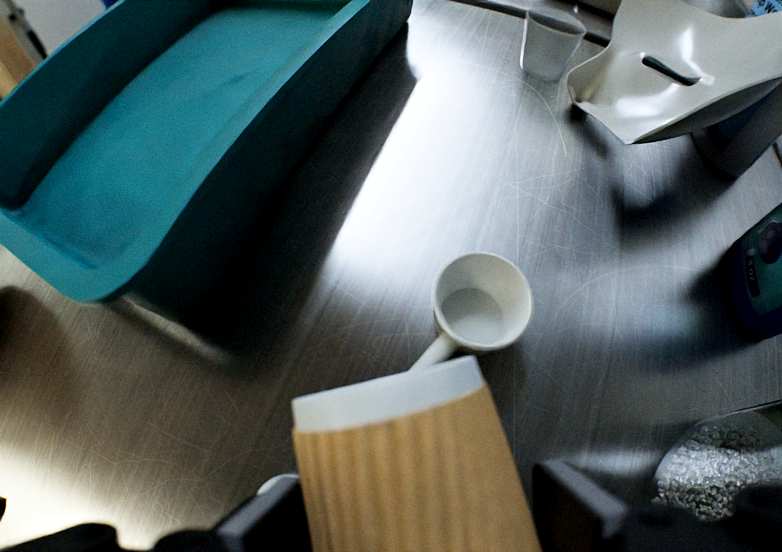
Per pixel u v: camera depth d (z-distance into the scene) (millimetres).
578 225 159
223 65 218
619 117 168
